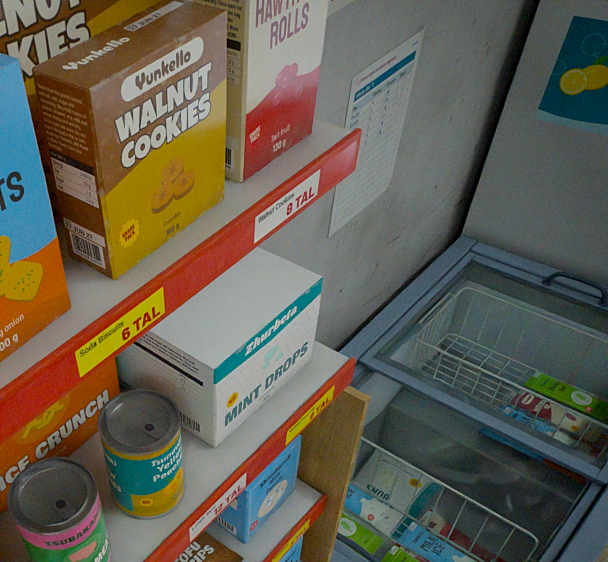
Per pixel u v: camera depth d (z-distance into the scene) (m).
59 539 0.553
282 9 0.506
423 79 1.280
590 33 1.379
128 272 0.511
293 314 0.695
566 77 1.446
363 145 1.231
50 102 0.432
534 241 1.685
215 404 0.667
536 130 1.541
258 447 0.716
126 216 0.480
